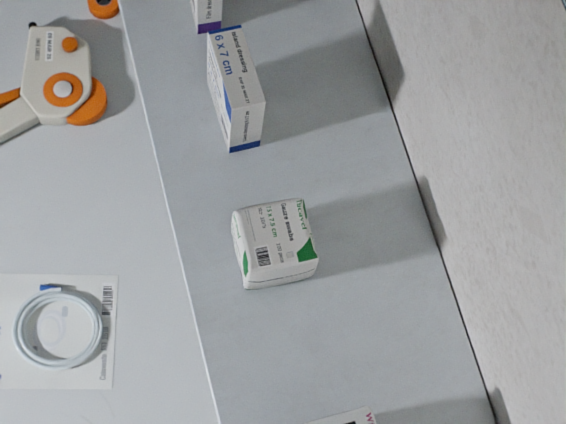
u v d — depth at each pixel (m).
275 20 1.161
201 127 1.102
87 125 1.659
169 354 1.529
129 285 1.564
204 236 1.055
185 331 1.545
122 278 1.567
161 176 1.077
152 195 1.623
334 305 1.040
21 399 1.485
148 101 1.108
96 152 1.643
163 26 1.145
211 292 1.033
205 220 1.062
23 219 1.589
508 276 0.896
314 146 1.105
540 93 0.750
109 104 1.677
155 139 1.092
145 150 1.652
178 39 1.141
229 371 1.005
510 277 0.891
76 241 1.583
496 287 0.932
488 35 0.822
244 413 0.991
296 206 1.002
